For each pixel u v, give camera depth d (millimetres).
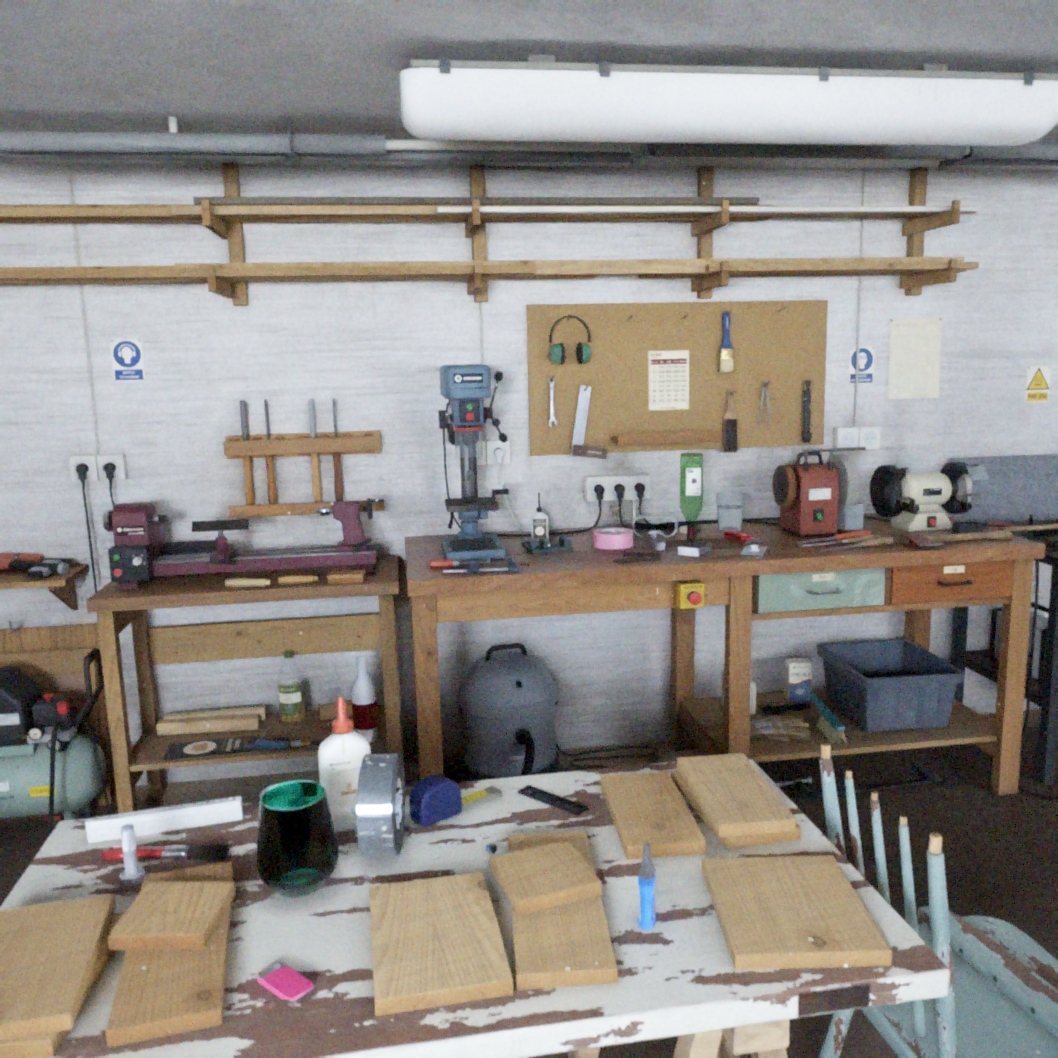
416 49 1953
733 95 2016
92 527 3164
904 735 3124
